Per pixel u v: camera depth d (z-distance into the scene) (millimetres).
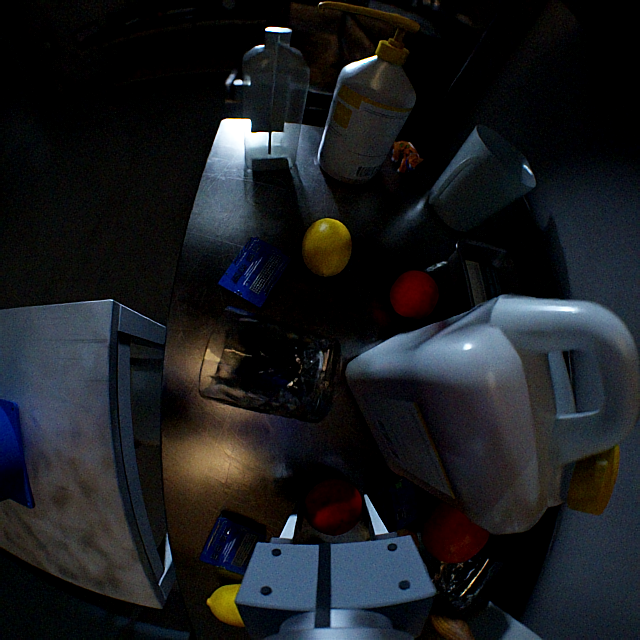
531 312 76
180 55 1601
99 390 168
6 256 941
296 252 274
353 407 237
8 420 125
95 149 1287
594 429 50
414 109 442
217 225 268
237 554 165
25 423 136
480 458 83
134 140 1353
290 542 122
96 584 93
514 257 306
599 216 162
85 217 1133
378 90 180
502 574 168
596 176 151
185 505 181
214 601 119
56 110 1387
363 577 78
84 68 1266
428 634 108
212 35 1451
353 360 225
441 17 260
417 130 458
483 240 341
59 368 163
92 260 1077
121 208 1189
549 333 68
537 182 258
